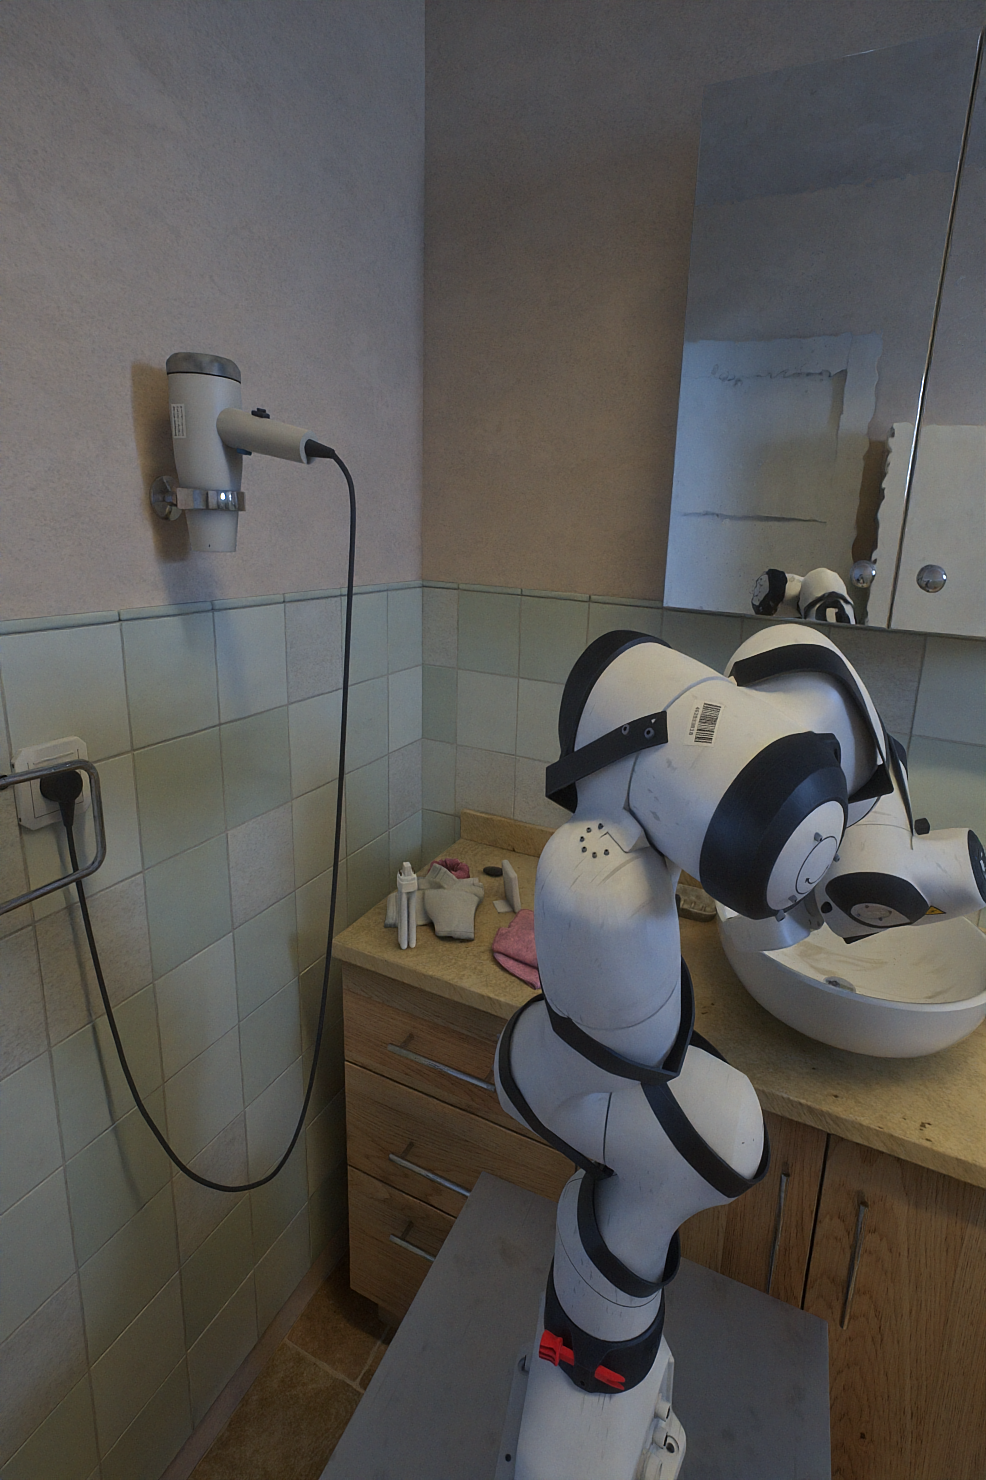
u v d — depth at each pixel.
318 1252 1.484
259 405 1.066
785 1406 0.751
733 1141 0.578
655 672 0.470
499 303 1.362
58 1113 0.896
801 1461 0.709
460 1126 1.184
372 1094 1.258
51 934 0.855
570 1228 0.664
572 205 1.272
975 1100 0.919
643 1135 0.596
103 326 0.833
